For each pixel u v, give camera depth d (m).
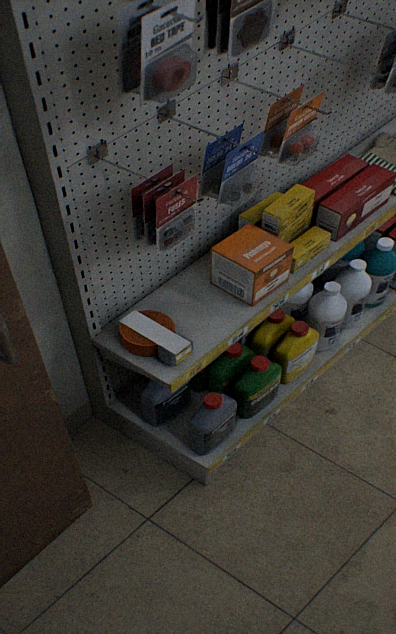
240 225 1.829
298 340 1.920
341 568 1.896
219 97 1.512
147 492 2.016
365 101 2.004
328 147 2.018
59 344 1.778
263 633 1.804
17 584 1.872
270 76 1.598
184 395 1.936
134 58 1.080
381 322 2.356
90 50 1.184
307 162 1.984
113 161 1.397
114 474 2.047
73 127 1.264
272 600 1.849
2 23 1.056
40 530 1.823
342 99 1.901
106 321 1.750
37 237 1.470
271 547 1.928
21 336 1.255
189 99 1.445
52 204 1.359
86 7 1.125
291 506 1.993
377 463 2.068
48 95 1.164
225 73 1.471
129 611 1.833
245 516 1.977
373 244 2.168
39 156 1.262
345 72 1.824
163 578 1.880
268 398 1.977
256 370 1.843
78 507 1.917
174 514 1.980
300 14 1.535
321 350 2.116
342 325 2.149
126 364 1.715
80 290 1.569
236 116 1.600
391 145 2.081
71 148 1.293
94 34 1.169
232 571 1.891
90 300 1.622
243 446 2.098
